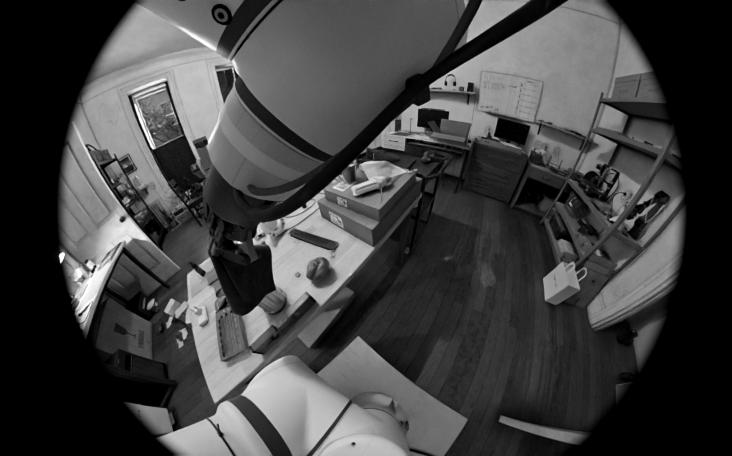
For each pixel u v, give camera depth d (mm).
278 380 164
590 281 535
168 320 619
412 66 65
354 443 87
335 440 90
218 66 1647
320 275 439
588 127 833
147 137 1088
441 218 1754
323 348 773
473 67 1495
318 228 667
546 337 557
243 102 55
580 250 666
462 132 1925
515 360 533
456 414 198
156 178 1435
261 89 53
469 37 1246
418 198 831
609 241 532
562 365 350
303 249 572
